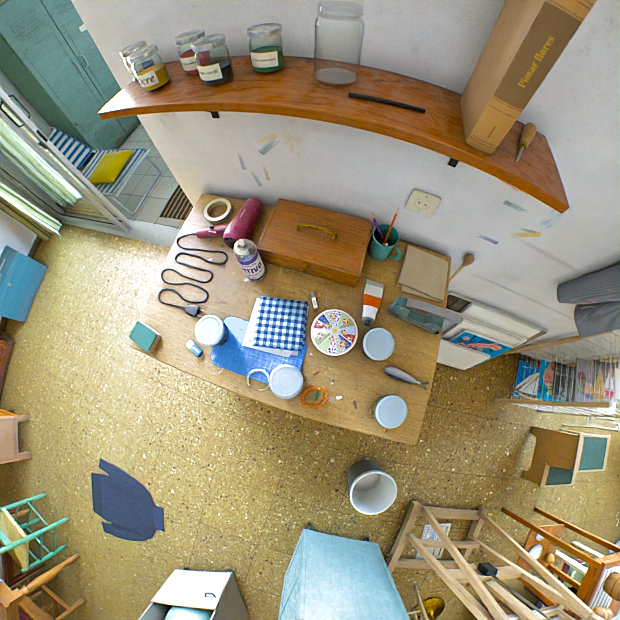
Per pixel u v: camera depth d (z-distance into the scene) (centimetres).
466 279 88.8
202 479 129.1
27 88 87.6
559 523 90.1
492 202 50.8
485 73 20.1
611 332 65.8
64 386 140.8
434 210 62.5
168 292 74.0
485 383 142.6
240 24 27.2
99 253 168.4
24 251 160.1
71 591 91.4
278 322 70.1
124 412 138.1
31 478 118.4
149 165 191.9
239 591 103.6
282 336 68.9
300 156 59.3
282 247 67.9
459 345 122.9
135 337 67.1
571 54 14.6
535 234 52.5
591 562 44.7
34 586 57.5
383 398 59.5
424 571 110.4
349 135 48.8
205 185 81.8
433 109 28.3
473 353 122.7
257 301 72.1
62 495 118.0
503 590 54.6
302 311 71.0
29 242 163.1
